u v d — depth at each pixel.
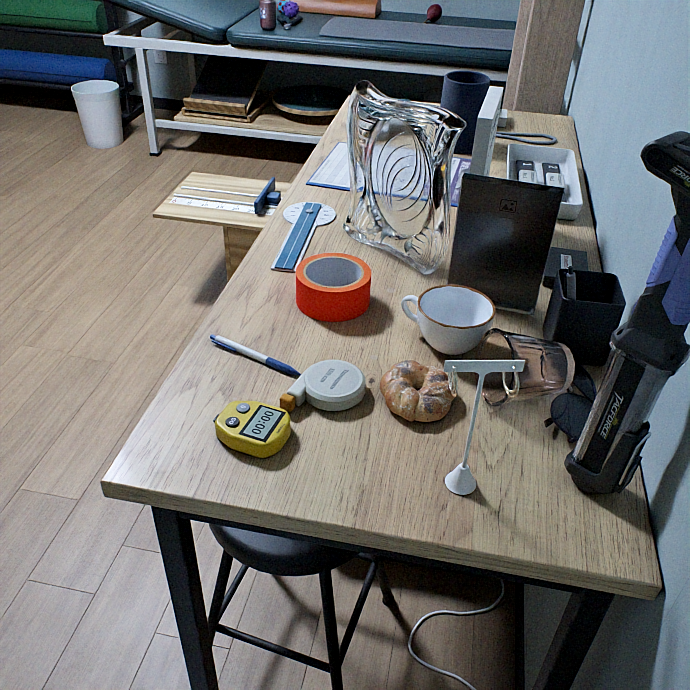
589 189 1.288
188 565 0.802
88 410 1.805
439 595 1.403
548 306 0.892
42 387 1.871
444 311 0.905
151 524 1.520
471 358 0.867
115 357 1.985
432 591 1.409
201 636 0.898
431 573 1.443
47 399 1.833
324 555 0.947
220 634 1.320
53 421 1.768
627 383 0.616
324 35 2.723
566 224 1.173
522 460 0.729
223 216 2.032
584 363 0.860
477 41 2.725
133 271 2.364
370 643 1.315
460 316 0.904
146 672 1.257
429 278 1.018
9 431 1.734
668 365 0.579
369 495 0.684
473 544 0.641
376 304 0.958
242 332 0.895
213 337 0.874
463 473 0.682
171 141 3.326
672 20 0.879
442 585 1.421
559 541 0.647
